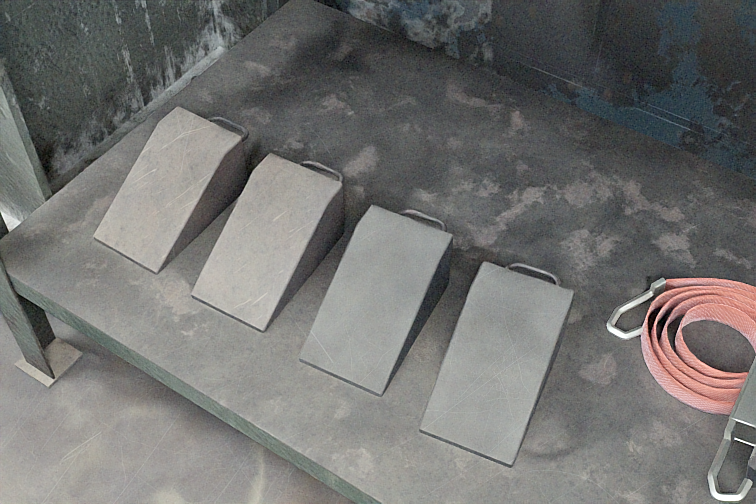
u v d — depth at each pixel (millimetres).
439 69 1173
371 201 1028
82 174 1053
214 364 892
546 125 1108
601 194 1037
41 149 1260
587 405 866
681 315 930
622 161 1070
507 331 845
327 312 894
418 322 892
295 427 849
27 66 1176
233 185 1010
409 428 849
